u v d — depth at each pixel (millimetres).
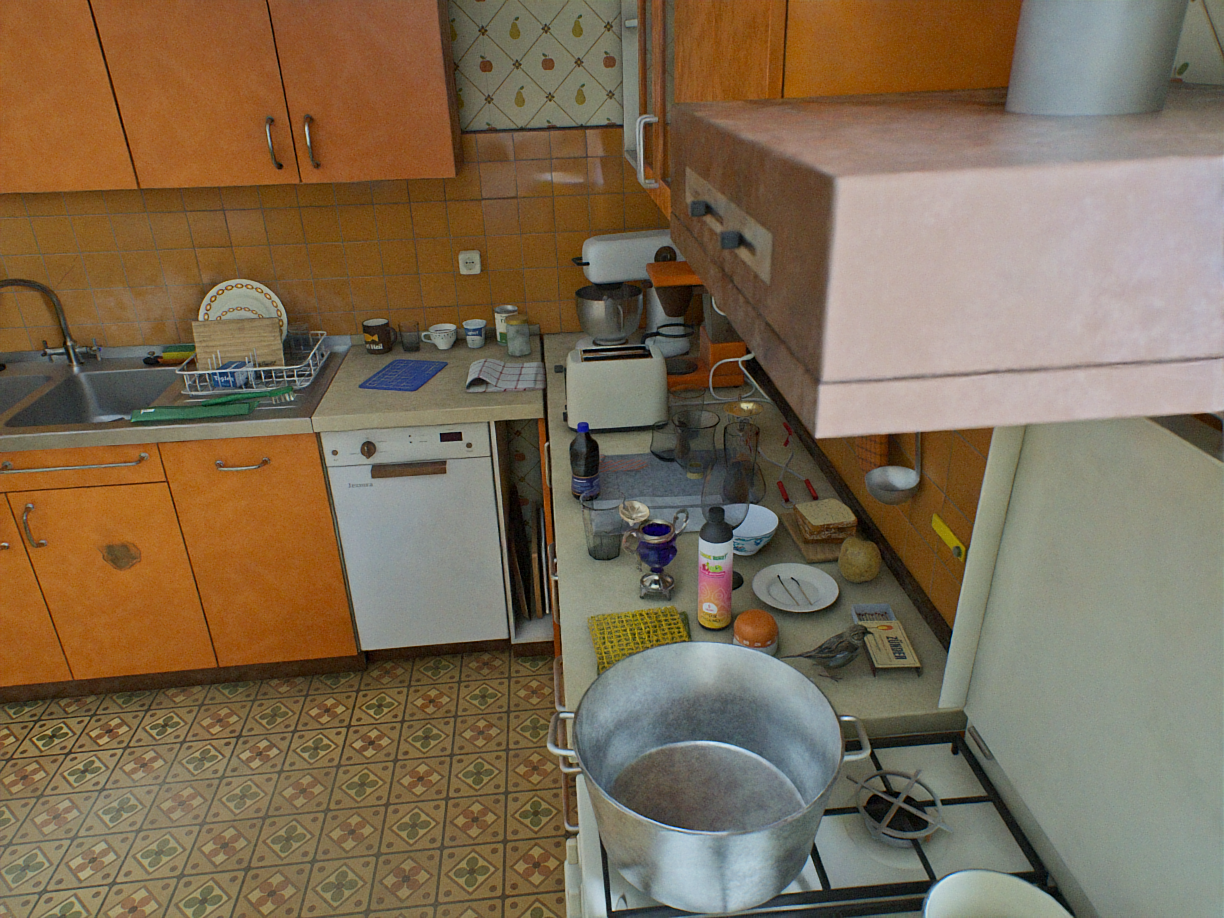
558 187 2680
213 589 2495
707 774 1136
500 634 2666
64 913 2012
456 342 2809
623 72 2544
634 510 1523
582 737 1038
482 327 2727
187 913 1996
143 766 2404
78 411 2650
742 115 696
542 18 2489
